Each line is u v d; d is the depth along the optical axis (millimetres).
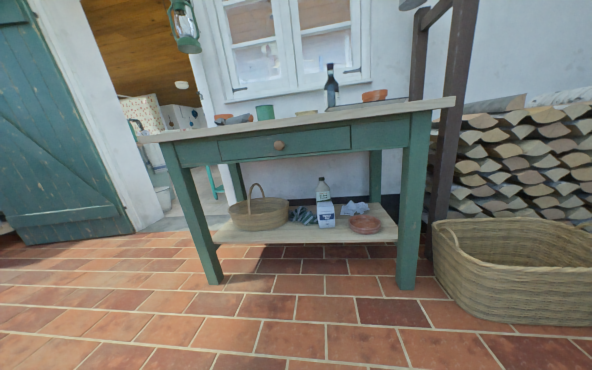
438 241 716
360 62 1003
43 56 1119
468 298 613
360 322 649
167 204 1975
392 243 1047
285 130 610
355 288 786
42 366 624
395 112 506
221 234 934
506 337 559
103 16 1623
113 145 1435
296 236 840
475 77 919
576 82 873
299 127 601
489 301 576
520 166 724
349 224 848
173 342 654
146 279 986
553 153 707
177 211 1946
